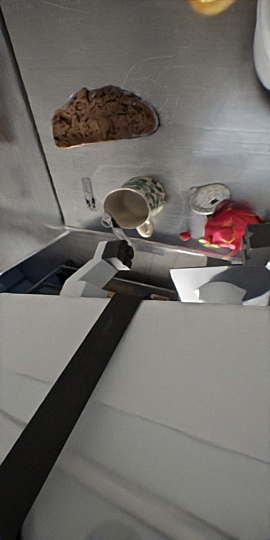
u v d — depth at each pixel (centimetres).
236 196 29.4
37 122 29.2
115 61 21.3
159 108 23.5
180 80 21.0
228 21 17.2
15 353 6.5
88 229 45.9
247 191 28.3
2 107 24.8
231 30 17.5
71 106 25.0
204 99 21.7
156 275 174.1
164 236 40.5
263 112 21.2
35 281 278.5
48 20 20.3
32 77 24.8
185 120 23.7
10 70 24.0
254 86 19.8
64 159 32.8
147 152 28.0
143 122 24.3
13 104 25.9
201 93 21.4
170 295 160.9
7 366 6.3
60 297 7.3
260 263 7.1
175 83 21.3
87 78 23.2
